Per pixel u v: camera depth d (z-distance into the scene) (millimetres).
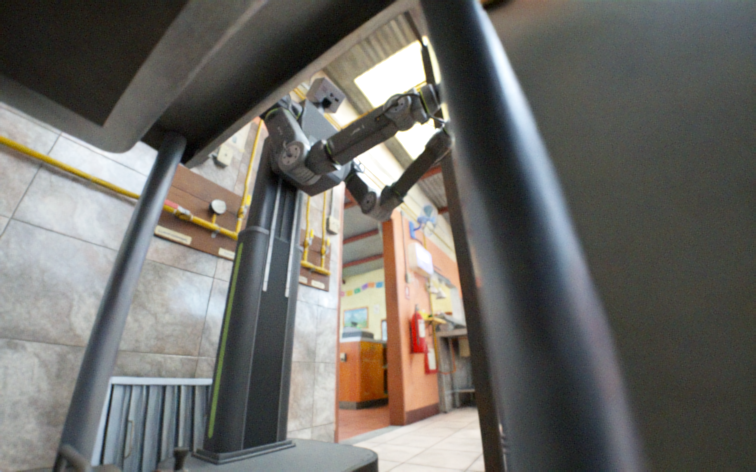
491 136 110
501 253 93
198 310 1196
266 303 832
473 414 2772
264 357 778
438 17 160
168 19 202
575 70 241
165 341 1054
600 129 212
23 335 718
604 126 211
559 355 73
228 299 800
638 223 178
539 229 89
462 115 124
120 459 776
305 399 1551
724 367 131
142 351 978
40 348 744
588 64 236
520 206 94
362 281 7435
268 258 876
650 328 156
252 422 694
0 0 173
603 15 242
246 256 834
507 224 94
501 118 111
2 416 638
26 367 706
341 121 2756
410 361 2694
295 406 1483
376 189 1046
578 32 252
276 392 780
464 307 1425
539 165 101
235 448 638
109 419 789
